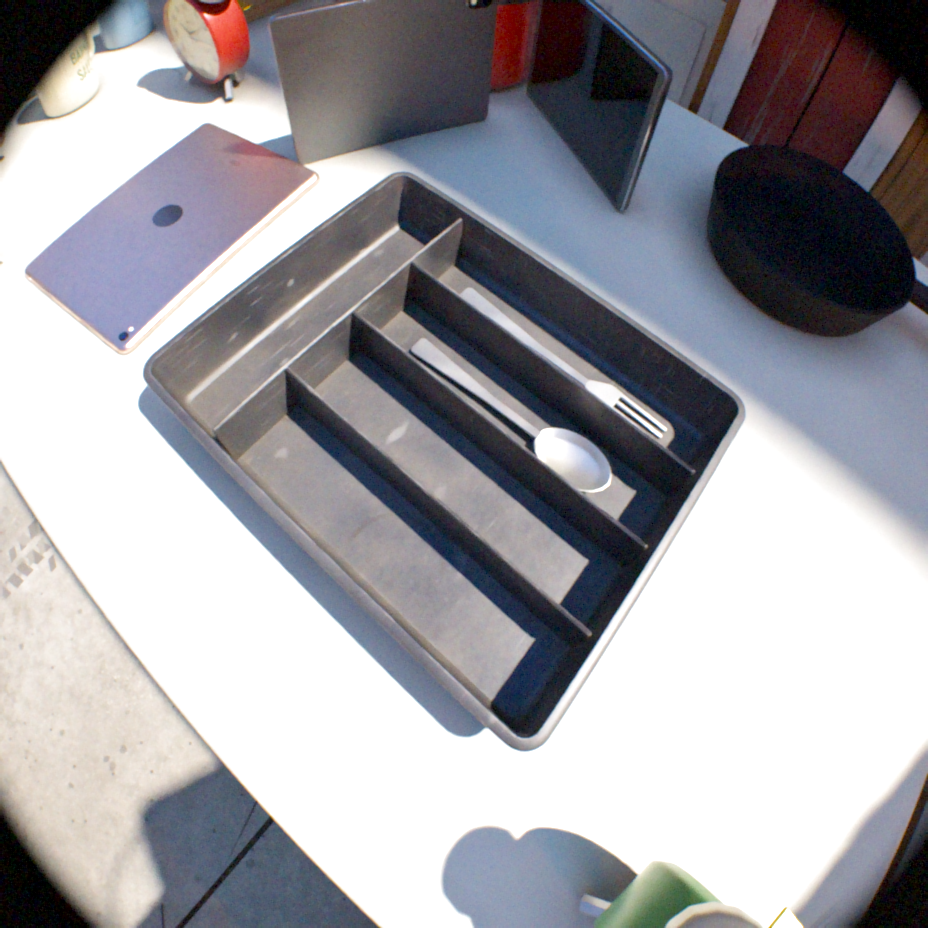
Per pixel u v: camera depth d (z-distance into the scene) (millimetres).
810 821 266
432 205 399
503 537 322
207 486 326
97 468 325
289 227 425
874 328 430
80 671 922
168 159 448
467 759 272
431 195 392
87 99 499
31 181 444
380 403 356
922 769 278
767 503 349
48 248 396
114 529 309
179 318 379
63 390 347
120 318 368
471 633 297
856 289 441
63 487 317
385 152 475
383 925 238
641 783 272
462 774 269
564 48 442
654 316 411
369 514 322
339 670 287
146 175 438
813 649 308
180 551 307
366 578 306
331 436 343
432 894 244
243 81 520
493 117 511
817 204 478
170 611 292
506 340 346
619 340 362
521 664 292
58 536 305
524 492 336
